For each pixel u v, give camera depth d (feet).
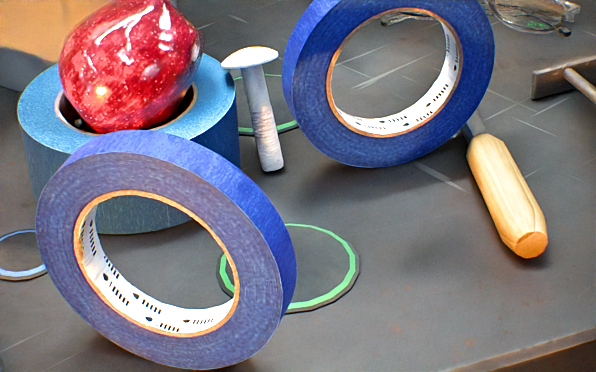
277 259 1.698
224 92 2.236
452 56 2.272
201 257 2.114
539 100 2.509
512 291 2.013
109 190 1.723
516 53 2.675
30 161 2.190
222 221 1.684
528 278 2.039
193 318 1.863
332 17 2.108
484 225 2.165
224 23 2.830
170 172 1.666
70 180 1.738
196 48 2.170
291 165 2.339
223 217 1.679
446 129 2.322
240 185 1.683
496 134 2.407
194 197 1.677
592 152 2.345
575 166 2.308
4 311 2.006
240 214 1.666
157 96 2.127
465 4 2.182
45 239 1.825
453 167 2.317
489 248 2.110
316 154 2.367
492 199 2.129
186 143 1.694
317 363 1.887
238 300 1.760
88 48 2.101
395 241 2.135
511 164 2.188
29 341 1.944
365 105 2.511
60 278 1.862
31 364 1.899
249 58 2.219
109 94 2.095
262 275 1.716
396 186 2.272
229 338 1.810
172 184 1.677
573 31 2.755
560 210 2.194
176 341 1.853
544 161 2.325
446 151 2.363
